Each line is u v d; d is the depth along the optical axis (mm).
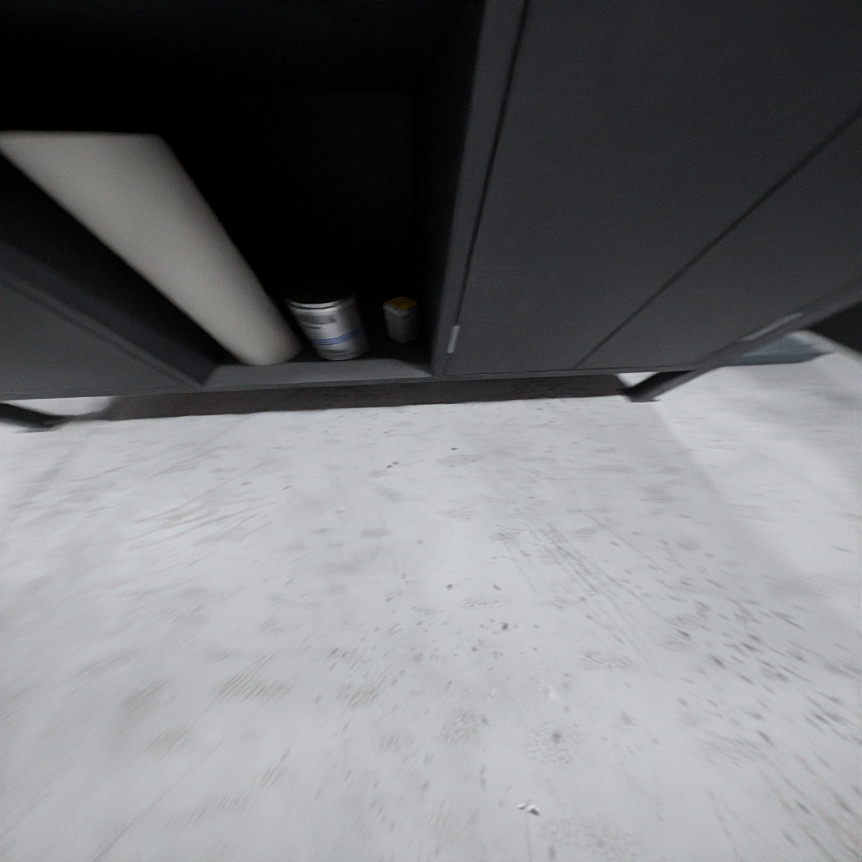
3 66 197
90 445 453
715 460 426
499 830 198
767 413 498
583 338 312
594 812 204
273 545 339
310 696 247
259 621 286
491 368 366
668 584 308
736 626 281
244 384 368
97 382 338
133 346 276
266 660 264
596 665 260
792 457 429
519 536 346
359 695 247
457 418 493
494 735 230
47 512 371
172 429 477
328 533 349
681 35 111
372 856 192
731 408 508
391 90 329
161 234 216
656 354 358
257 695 247
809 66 121
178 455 438
